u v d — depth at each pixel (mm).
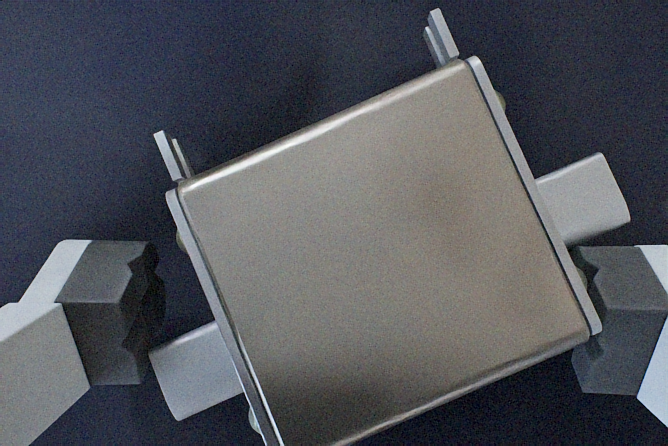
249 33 123
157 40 124
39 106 124
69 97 124
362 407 89
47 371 94
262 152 92
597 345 97
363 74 122
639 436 116
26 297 93
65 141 123
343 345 90
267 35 123
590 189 103
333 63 122
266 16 123
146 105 123
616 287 94
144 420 119
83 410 120
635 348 94
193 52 123
